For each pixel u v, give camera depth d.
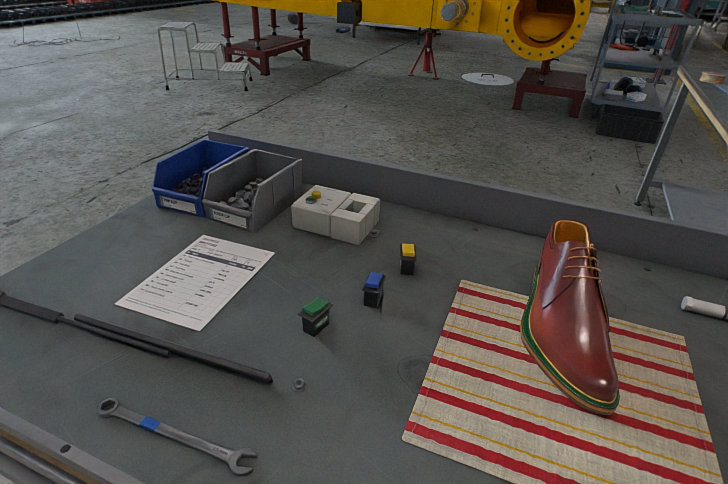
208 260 0.771
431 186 0.914
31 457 0.561
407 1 4.421
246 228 0.851
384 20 4.591
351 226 0.812
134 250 0.790
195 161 0.999
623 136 4.022
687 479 0.475
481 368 0.592
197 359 0.577
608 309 0.703
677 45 6.133
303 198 0.866
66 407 0.523
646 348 0.634
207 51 4.659
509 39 3.906
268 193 0.857
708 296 0.739
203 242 0.817
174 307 0.670
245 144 1.048
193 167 0.997
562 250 0.623
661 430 0.524
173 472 0.464
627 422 0.531
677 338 0.653
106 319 0.645
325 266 0.771
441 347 0.621
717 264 0.774
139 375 0.565
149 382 0.556
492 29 3.993
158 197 0.909
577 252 0.602
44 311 0.634
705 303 0.691
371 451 0.491
